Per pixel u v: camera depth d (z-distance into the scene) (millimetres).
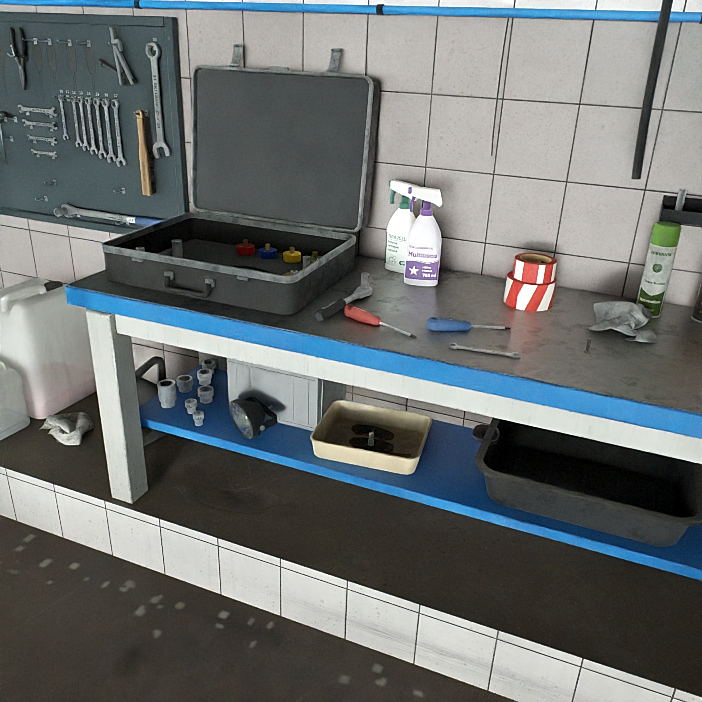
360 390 2365
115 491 2050
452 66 1846
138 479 2049
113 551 2136
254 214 2114
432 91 1891
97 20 2176
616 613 1719
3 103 2469
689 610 1737
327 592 1835
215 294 1729
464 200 1972
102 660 1788
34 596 1979
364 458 1833
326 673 1775
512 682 1702
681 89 1663
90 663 1778
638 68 1681
